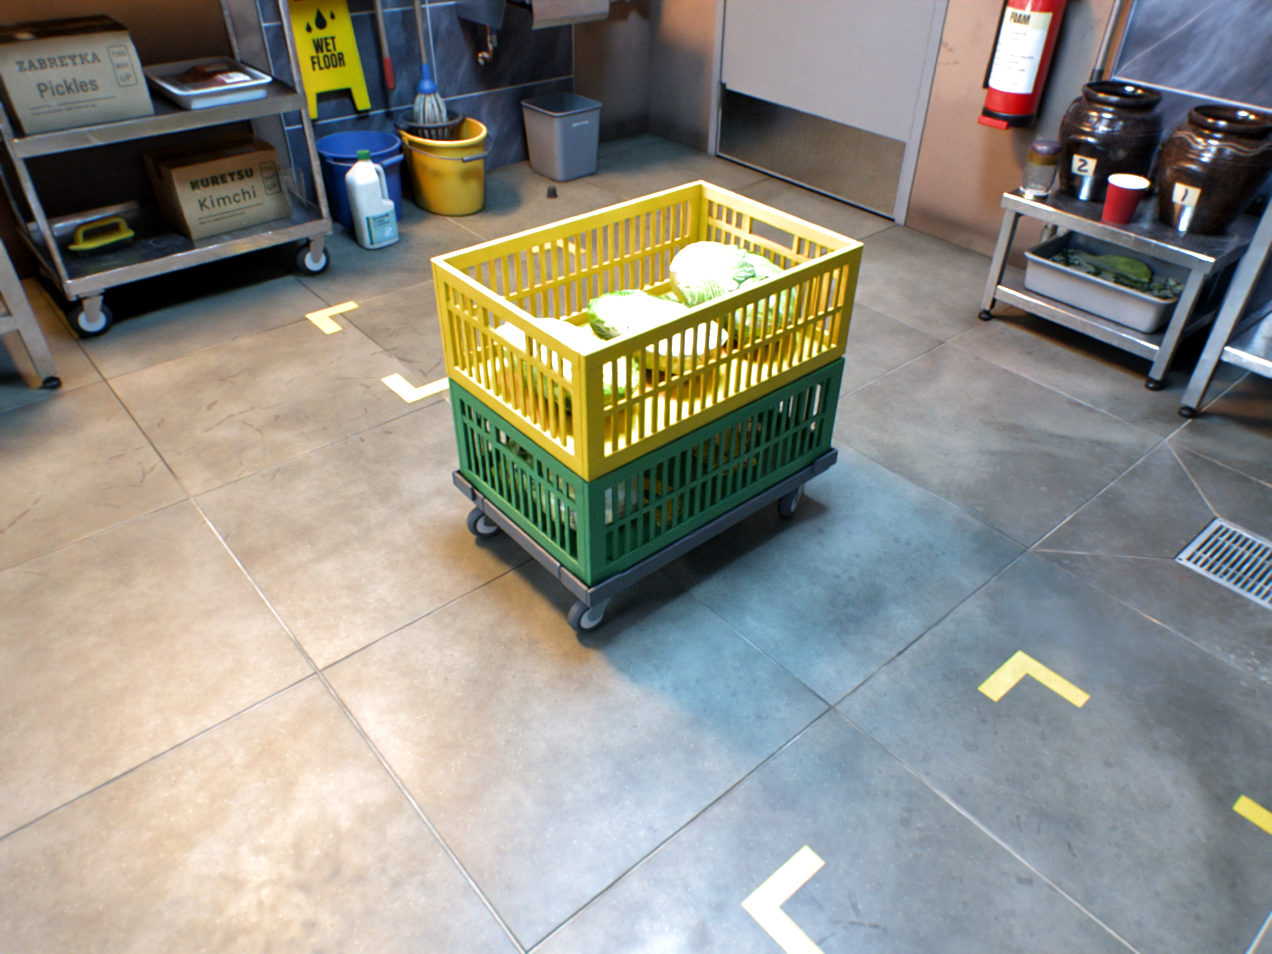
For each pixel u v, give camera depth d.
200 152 2.513
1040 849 1.267
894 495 1.907
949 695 1.482
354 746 1.379
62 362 2.269
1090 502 1.902
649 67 3.771
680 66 3.635
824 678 1.506
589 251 1.646
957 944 1.160
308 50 2.822
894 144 3.029
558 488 1.424
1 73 2.061
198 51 2.659
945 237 3.017
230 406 2.125
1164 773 1.371
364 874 1.217
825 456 1.759
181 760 1.353
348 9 2.870
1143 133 2.183
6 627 1.557
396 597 1.635
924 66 2.833
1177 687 1.506
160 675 1.481
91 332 2.359
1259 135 2.013
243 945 1.139
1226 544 1.807
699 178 3.462
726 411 1.484
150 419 2.075
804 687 1.490
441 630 1.573
